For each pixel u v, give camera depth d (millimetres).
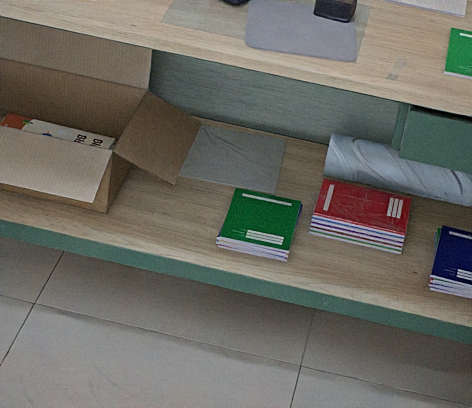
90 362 2802
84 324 2904
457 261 2810
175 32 2457
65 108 3062
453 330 2690
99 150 2752
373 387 2857
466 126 2429
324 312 3055
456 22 2661
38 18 2456
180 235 2812
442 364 2954
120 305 2976
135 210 2868
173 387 2772
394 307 2701
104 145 2977
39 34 2981
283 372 2859
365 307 2703
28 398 2686
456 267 2791
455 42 2569
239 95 3255
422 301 2731
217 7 2570
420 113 2434
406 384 2880
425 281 2792
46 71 3020
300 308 3055
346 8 2562
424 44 2556
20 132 2769
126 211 2860
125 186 2941
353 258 2827
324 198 2906
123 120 3047
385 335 3014
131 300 2996
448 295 2761
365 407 2800
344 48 2486
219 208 2918
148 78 2980
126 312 2958
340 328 3013
